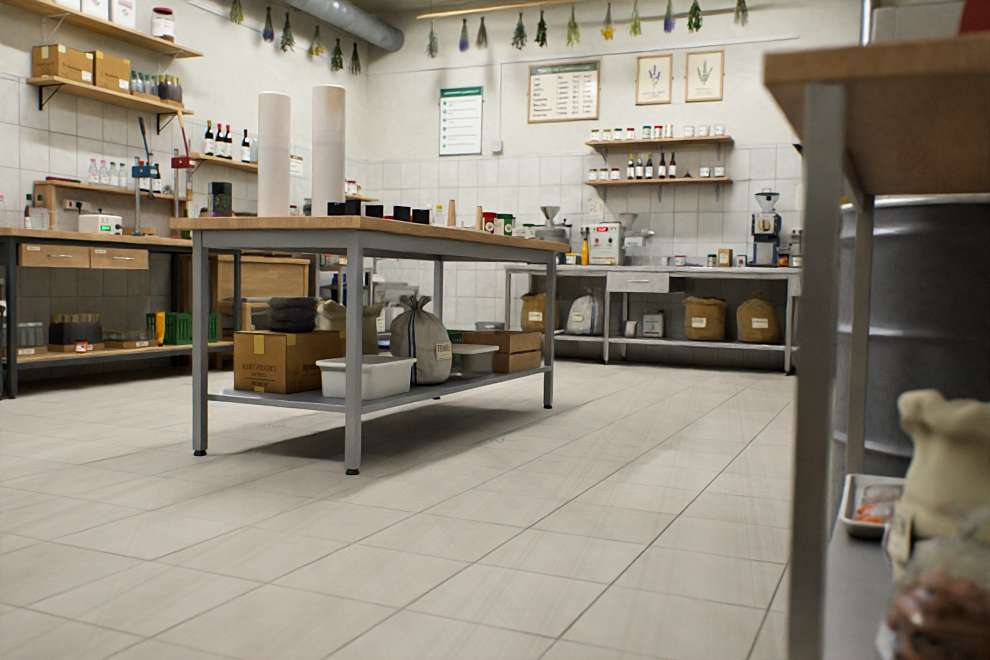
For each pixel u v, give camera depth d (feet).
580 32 25.593
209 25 21.997
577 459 11.012
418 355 11.862
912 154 4.486
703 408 15.813
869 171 5.169
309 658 5.101
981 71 2.770
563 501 8.881
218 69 22.346
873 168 5.037
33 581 6.273
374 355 11.666
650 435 12.872
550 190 26.160
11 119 17.239
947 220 6.504
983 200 6.354
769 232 22.542
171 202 20.917
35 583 6.234
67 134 18.414
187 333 20.494
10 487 8.986
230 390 11.147
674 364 24.456
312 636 5.414
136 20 19.919
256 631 5.473
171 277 20.989
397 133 28.145
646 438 12.614
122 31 18.773
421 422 13.617
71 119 18.476
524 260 14.094
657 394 17.701
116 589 6.147
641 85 24.915
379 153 28.439
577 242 25.893
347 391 9.833
